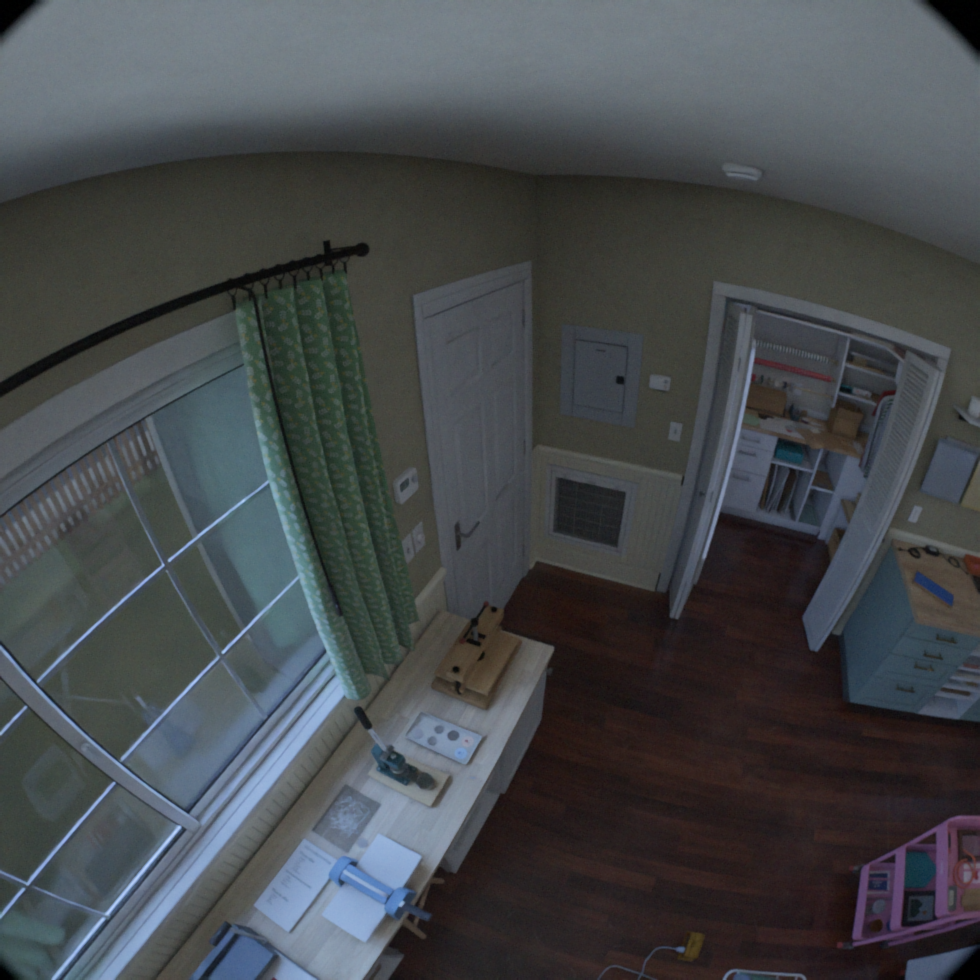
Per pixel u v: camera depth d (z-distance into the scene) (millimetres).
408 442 1619
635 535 2995
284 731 1330
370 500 1297
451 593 2215
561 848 1757
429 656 1900
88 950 502
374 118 656
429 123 755
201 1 147
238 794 1124
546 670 1969
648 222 1934
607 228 2044
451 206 1467
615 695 2478
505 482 2617
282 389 954
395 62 381
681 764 2053
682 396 2365
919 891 795
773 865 1452
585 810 1916
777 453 3319
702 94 444
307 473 1076
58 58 124
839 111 331
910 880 861
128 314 625
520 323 2292
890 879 1055
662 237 1947
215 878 977
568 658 2731
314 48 296
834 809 1591
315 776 1456
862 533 2072
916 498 1886
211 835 988
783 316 2920
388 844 1175
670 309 2139
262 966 740
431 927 1438
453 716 1655
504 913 1494
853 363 2840
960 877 627
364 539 1270
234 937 805
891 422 1805
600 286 2241
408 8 242
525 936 1389
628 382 2467
